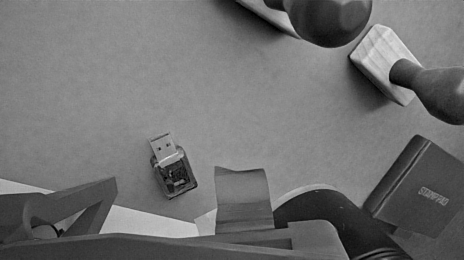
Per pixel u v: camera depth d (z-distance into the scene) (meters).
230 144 0.247
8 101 0.182
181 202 0.253
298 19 0.152
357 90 0.269
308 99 0.255
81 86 0.192
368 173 0.318
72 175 0.213
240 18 0.209
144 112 0.213
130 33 0.190
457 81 0.204
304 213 0.270
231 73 0.223
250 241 0.114
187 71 0.211
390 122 0.299
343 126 0.280
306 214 0.268
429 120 0.317
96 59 0.189
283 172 0.278
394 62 0.246
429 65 0.286
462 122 0.211
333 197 0.285
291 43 0.230
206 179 0.252
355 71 0.260
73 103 0.195
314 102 0.258
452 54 0.291
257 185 0.138
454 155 0.356
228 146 0.247
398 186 0.314
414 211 0.342
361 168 0.311
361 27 0.151
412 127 0.313
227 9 0.204
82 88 0.193
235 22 0.209
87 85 0.193
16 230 0.138
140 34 0.192
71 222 0.226
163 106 0.215
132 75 0.200
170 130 0.224
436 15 0.266
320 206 0.273
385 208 0.322
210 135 0.237
